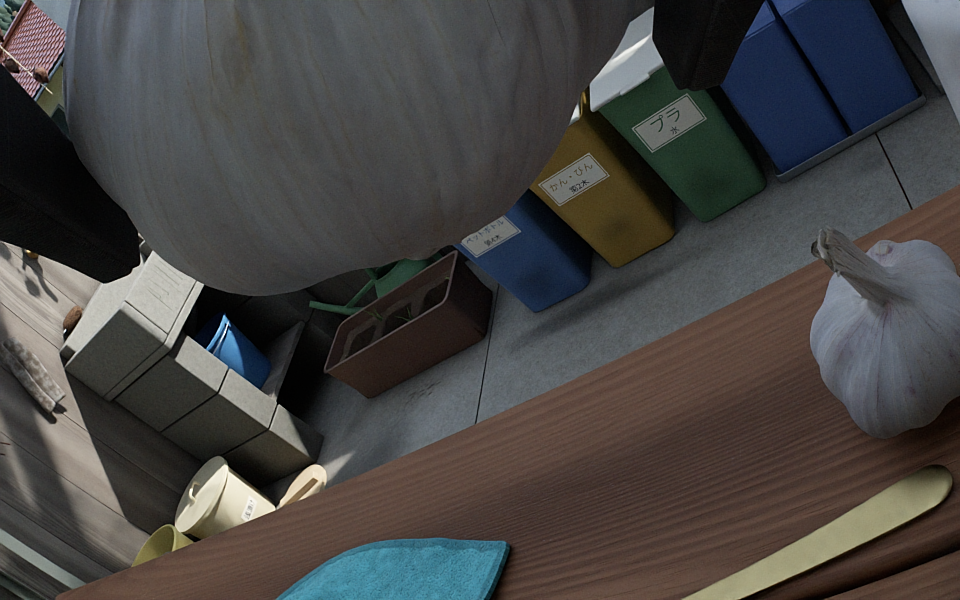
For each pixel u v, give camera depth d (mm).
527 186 61
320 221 51
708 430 277
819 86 1453
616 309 1752
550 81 50
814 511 222
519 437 354
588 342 1750
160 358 2066
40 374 2074
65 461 2067
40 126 54
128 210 53
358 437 2228
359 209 50
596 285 1867
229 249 53
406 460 408
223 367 2193
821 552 207
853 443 227
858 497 213
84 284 2375
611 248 1801
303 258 56
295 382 2788
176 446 2409
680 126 1540
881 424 198
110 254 64
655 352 325
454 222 59
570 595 272
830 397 245
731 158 1581
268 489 2436
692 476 268
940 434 204
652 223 1735
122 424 2283
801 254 1430
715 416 278
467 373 2030
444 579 319
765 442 254
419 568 336
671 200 1849
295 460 2322
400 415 2137
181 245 52
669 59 67
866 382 196
